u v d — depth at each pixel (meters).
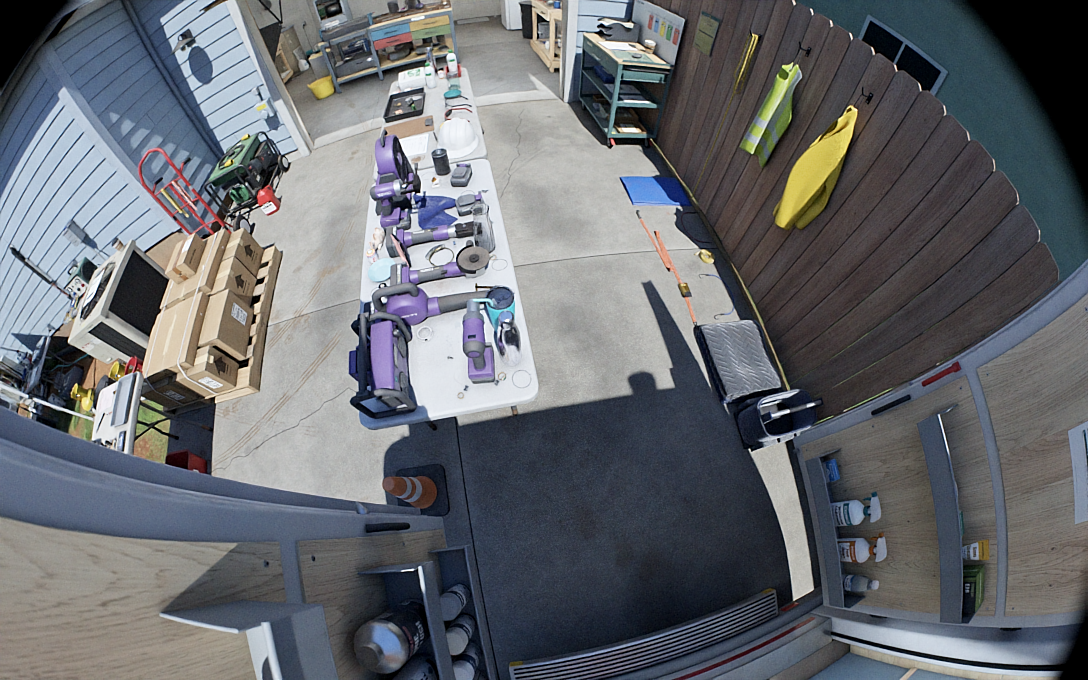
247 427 1.898
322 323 2.103
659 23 1.608
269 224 2.502
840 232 1.142
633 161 2.524
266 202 2.405
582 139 2.639
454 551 1.008
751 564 1.554
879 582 0.710
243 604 0.232
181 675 0.143
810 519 1.597
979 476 0.368
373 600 0.537
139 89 0.963
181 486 0.279
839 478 0.918
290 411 1.919
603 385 1.898
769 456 1.731
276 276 2.277
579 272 2.138
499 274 1.261
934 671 0.404
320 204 2.515
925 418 0.547
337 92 3.444
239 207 2.444
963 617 0.298
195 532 0.227
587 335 1.995
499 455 1.801
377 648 0.386
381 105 3.102
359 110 3.113
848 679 0.734
